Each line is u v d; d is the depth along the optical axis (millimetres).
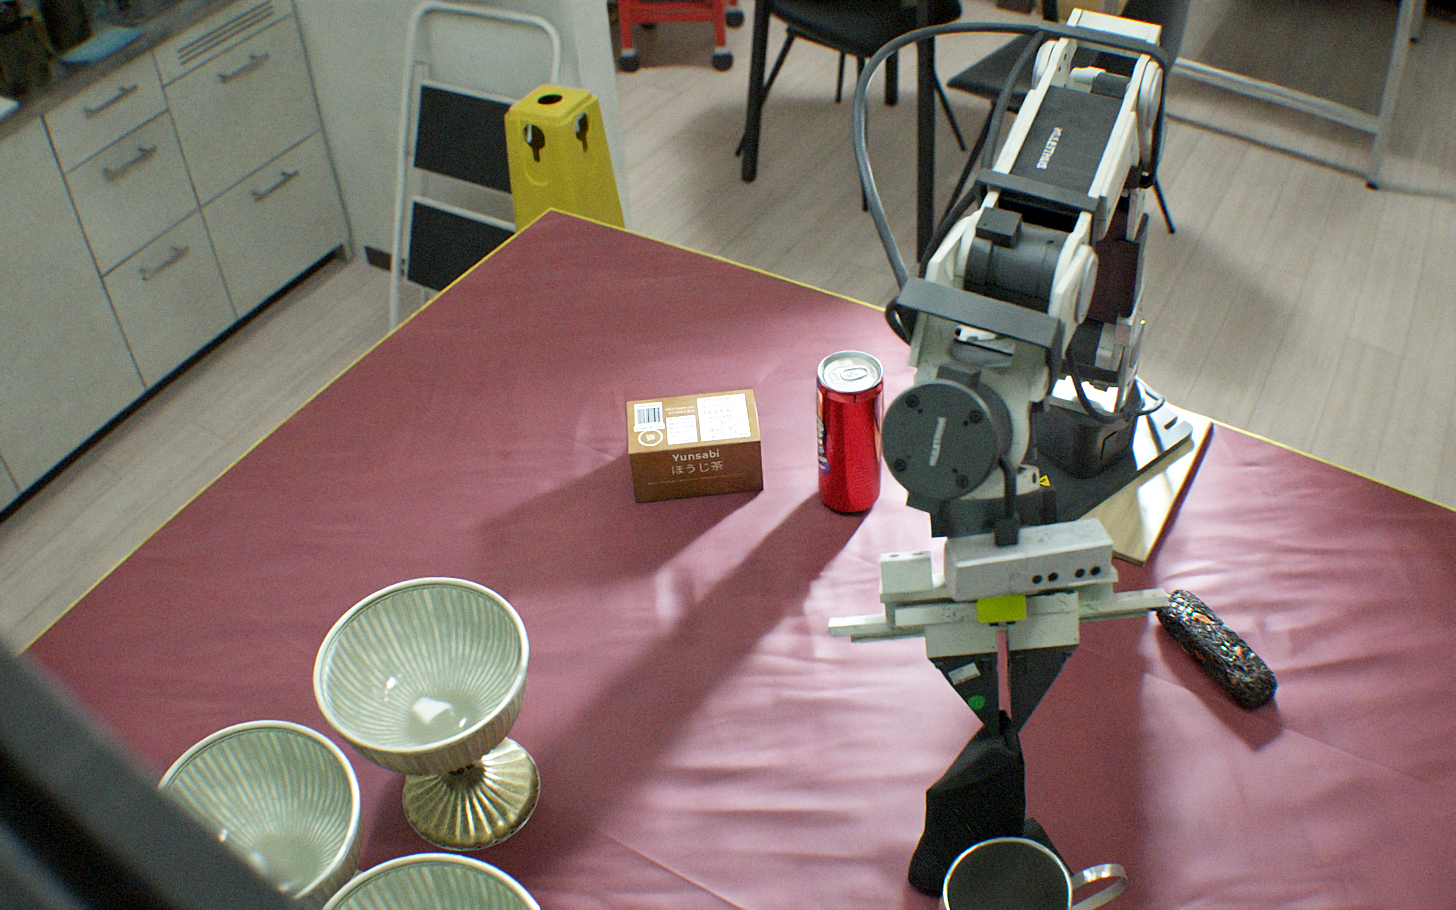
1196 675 961
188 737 976
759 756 941
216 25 2520
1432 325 2711
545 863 880
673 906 849
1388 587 1007
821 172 3344
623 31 3793
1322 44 3928
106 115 2357
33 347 2389
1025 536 662
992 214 684
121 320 2579
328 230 3051
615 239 1491
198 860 155
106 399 2610
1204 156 3334
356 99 2786
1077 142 736
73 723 174
